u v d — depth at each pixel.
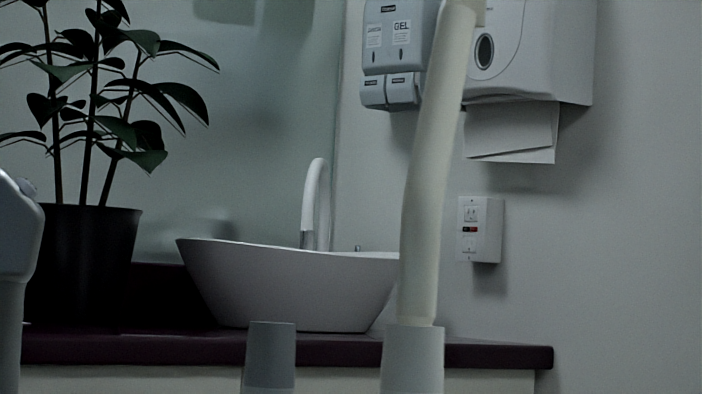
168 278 2.795
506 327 2.711
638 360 2.492
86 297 2.434
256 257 2.495
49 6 2.674
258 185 2.958
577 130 2.625
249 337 0.542
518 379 2.606
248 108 2.943
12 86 2.629
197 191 2.868
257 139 2.957
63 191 2.690
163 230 2.820
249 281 2.513
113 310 2.473
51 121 2.676
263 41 2.967
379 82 2.879
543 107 2.619
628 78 2.553
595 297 2.568
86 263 2.429
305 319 2.556
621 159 2.550
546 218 2.661
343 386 2.362
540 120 2.610
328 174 2.921
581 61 2.589
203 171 2.877
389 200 2.963
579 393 2.577
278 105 2.989
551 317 2.635
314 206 2.771
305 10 3.032
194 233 2.864
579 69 2.585
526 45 2.570
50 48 2.494
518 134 2.647
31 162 2.651
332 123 3.075
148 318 2.768
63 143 2.690
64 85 2.692
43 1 2.463
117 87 2.760
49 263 2.427
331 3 3.074
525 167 2.707
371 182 3.006
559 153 2.651
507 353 2.554
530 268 2.680
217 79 2.898
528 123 2.630
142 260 2.792
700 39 2.452
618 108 2.563
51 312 2.431
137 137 2.607
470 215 2.734
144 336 2.113
